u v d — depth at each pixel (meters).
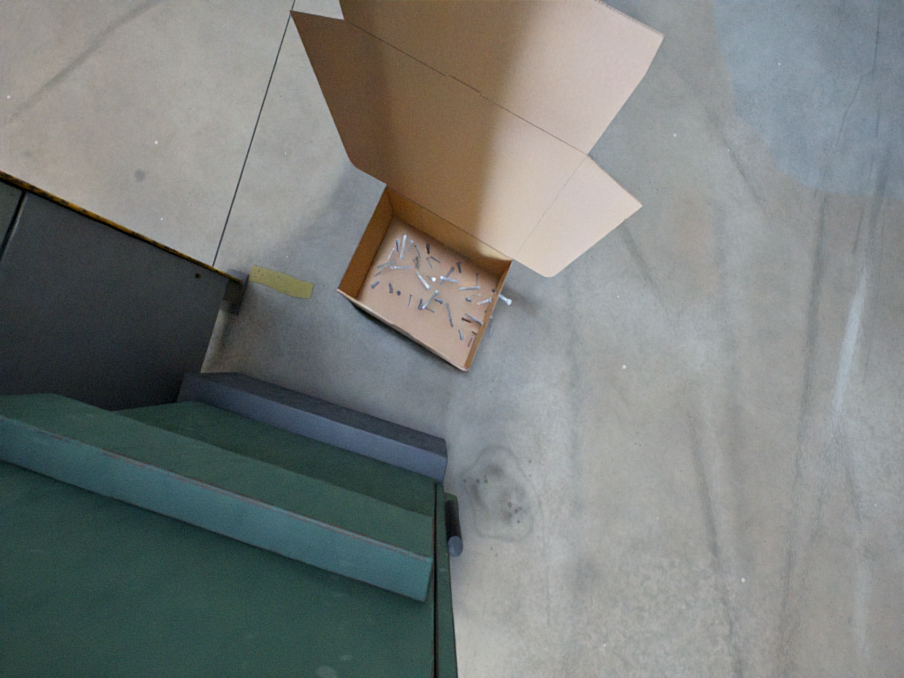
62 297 0.314
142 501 0.207
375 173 0.491
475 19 0.210
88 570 0.155
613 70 0.193
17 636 0.121
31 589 0.139
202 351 0.515
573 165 0.274
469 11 0.208
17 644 0.119
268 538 0.205
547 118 0.247
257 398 0.450
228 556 0.191
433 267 0.596
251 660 0.138
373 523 0.225
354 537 0.206
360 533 0.209
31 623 0.126
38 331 0.301
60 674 0.114
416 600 0.202
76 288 0.324
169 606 0.150
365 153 0.452
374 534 0.212
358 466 0.395
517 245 0.451
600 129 0.231
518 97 0.245
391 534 0.219
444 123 0.314
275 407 0.449
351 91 0.347
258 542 0.204
